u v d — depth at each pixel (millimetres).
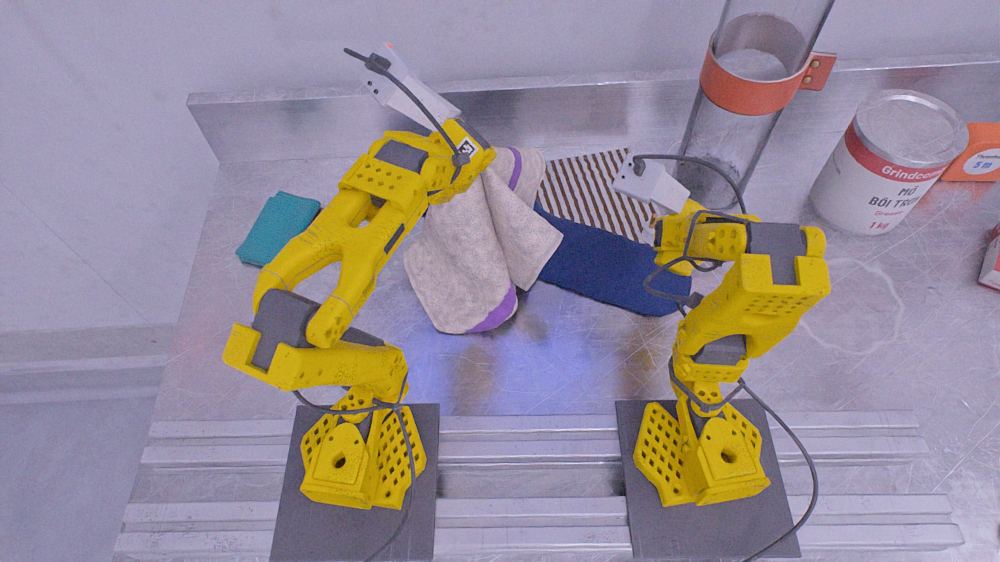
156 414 635
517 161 664
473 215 618
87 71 800
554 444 566
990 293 684
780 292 356
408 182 410
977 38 815
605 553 553
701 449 484
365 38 775
